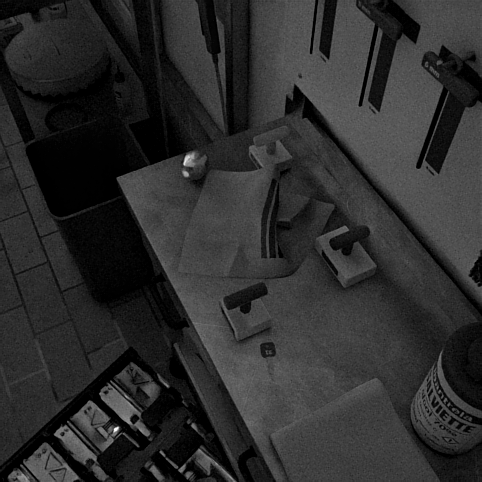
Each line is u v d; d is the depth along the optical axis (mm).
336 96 975
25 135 1917
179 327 1064
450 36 686
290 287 979
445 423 744
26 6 1603
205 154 1102
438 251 940
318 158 1149
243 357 907
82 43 2215
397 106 833
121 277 1905
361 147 966
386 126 877
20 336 1907
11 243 2124
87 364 1848
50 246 2114
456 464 810
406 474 791
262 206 1014
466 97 655
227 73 1369
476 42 653
